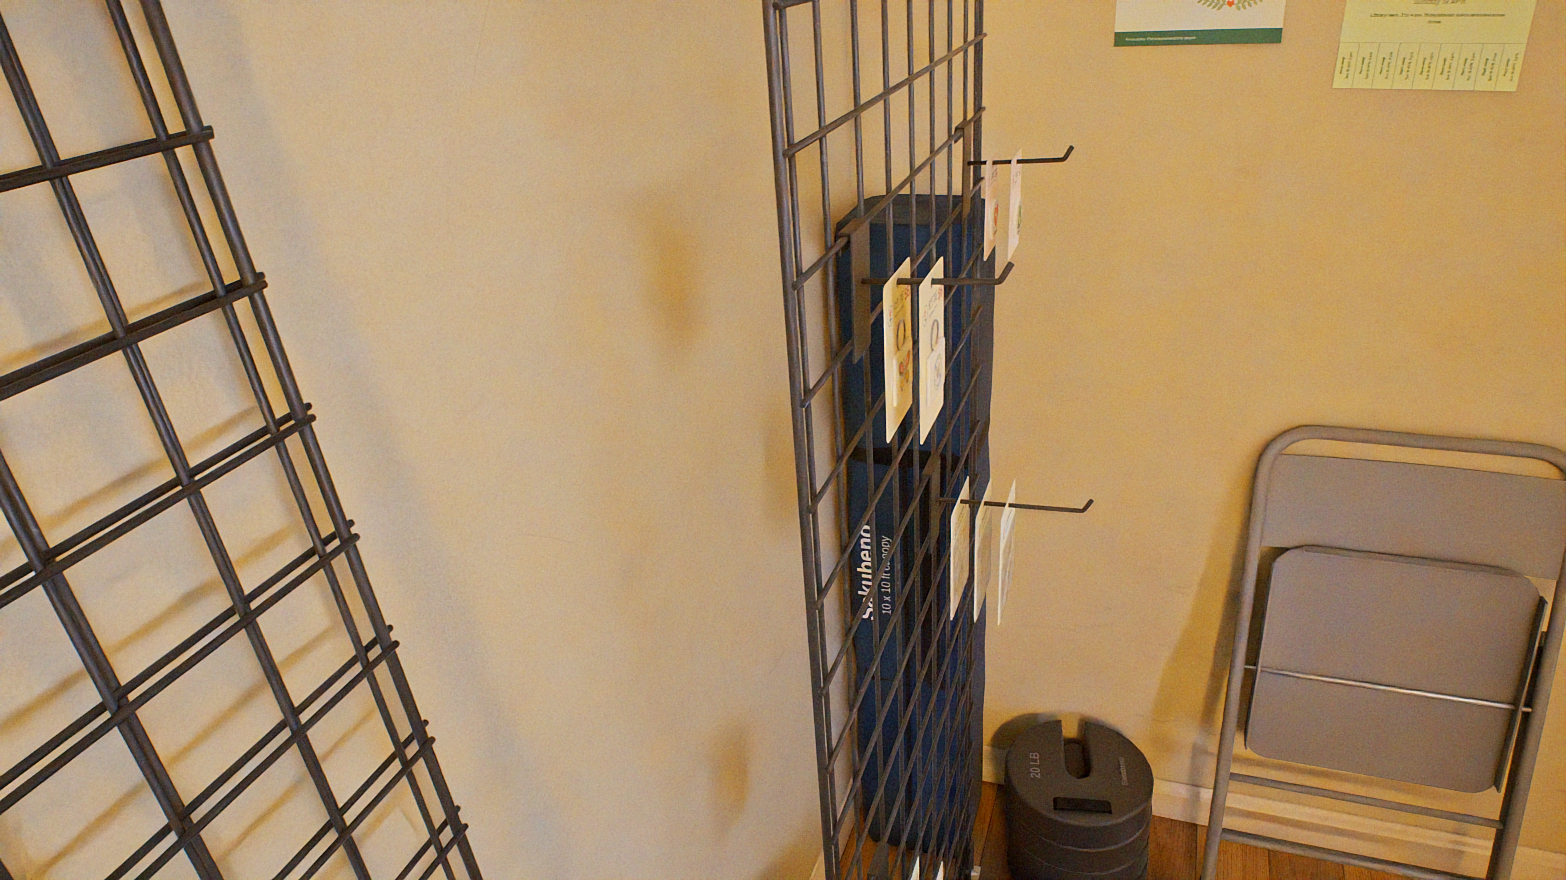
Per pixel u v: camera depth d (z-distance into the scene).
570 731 0.958
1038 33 1.437
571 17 0.845
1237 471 1.623
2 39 0.400
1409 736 1.592
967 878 1.637
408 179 0.683
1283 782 1.688
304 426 0.544
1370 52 1.308
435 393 0.731
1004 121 1.507
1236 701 1.653
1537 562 1.470
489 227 0.771
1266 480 1.569
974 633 1.717
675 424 1.108
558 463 0.894
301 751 0.554
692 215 1.097
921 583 1.640
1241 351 1.537
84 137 0.473
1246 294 1.498
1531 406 1.430
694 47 1.062
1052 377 1.660
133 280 0.504
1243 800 1.892
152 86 0.503
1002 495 1.789
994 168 1.021
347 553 0.582
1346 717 1.618
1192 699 1.842
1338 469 1.547
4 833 0.468
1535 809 1.704
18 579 0.421
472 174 0.746
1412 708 1.578
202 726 0.568
